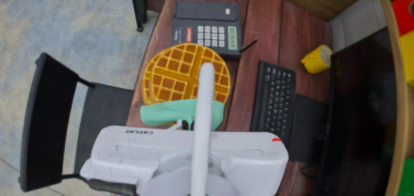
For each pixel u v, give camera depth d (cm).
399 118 18.6
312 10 76.9
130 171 17.2
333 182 45.5
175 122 46.5
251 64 65.7
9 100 111.8
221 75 47.6
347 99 49.2
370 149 36.2
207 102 9.8
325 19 78.9
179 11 61.4
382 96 35.7
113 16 136.3
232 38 60.6
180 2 62.0
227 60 64.5
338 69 55.6
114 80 129.9
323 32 74.5
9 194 98.4
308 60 66.5
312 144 64.0
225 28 61.1
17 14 121.6
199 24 60.9
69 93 61.7
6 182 99.8
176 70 46.2
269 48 67.9
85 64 127.9
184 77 46.5
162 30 62.7
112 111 80.7
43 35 124.6
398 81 19.7
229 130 61.2
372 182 31.9
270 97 62.8
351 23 65.4
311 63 65.2
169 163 17.9
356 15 62.1
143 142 20.8
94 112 79.3
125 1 139.6
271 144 21.5
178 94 45.5
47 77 47.8
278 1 72.5
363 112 41.8
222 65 48.1
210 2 62.4
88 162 18.4
